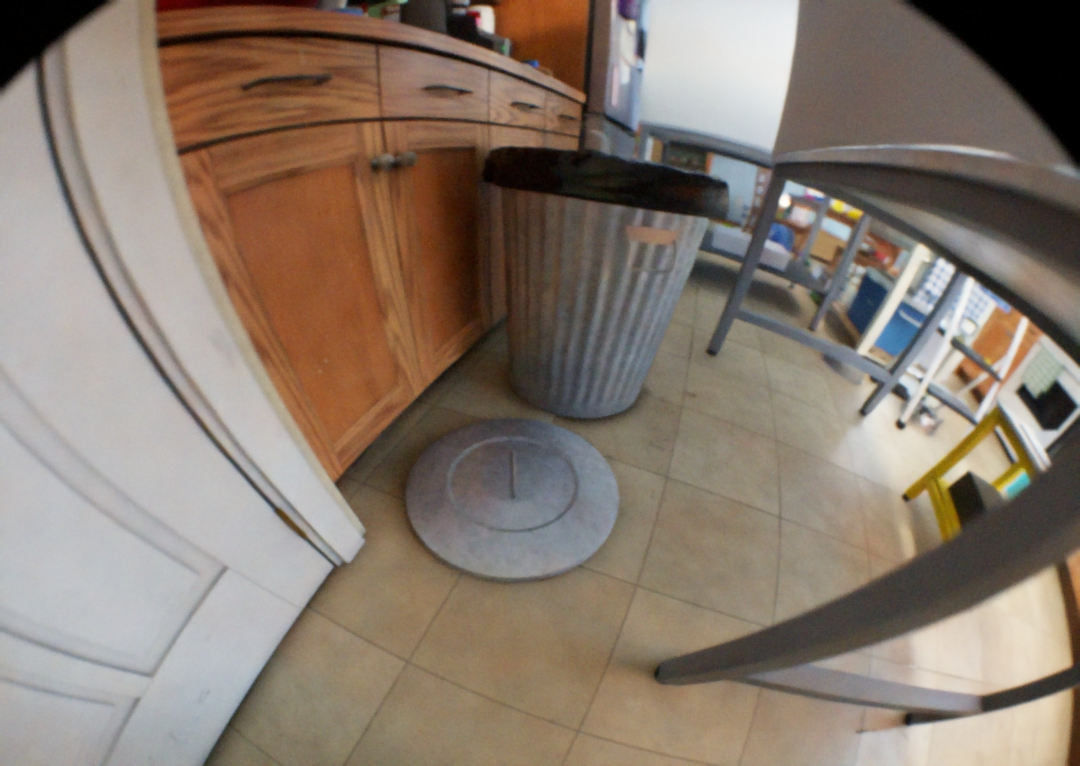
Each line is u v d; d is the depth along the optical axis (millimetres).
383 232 479
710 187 400
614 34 477
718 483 805
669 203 415
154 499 280
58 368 147
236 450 366
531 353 812
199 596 374
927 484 676
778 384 1088
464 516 692
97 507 220
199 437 314
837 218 1701
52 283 110
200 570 369
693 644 577
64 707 165
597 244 523
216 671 411
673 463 840
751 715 483
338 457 641
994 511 92
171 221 168
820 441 916
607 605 629
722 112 796
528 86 508
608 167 383
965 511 534
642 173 380
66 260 111
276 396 393
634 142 1225
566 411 910
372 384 661
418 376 780
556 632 599
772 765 415
